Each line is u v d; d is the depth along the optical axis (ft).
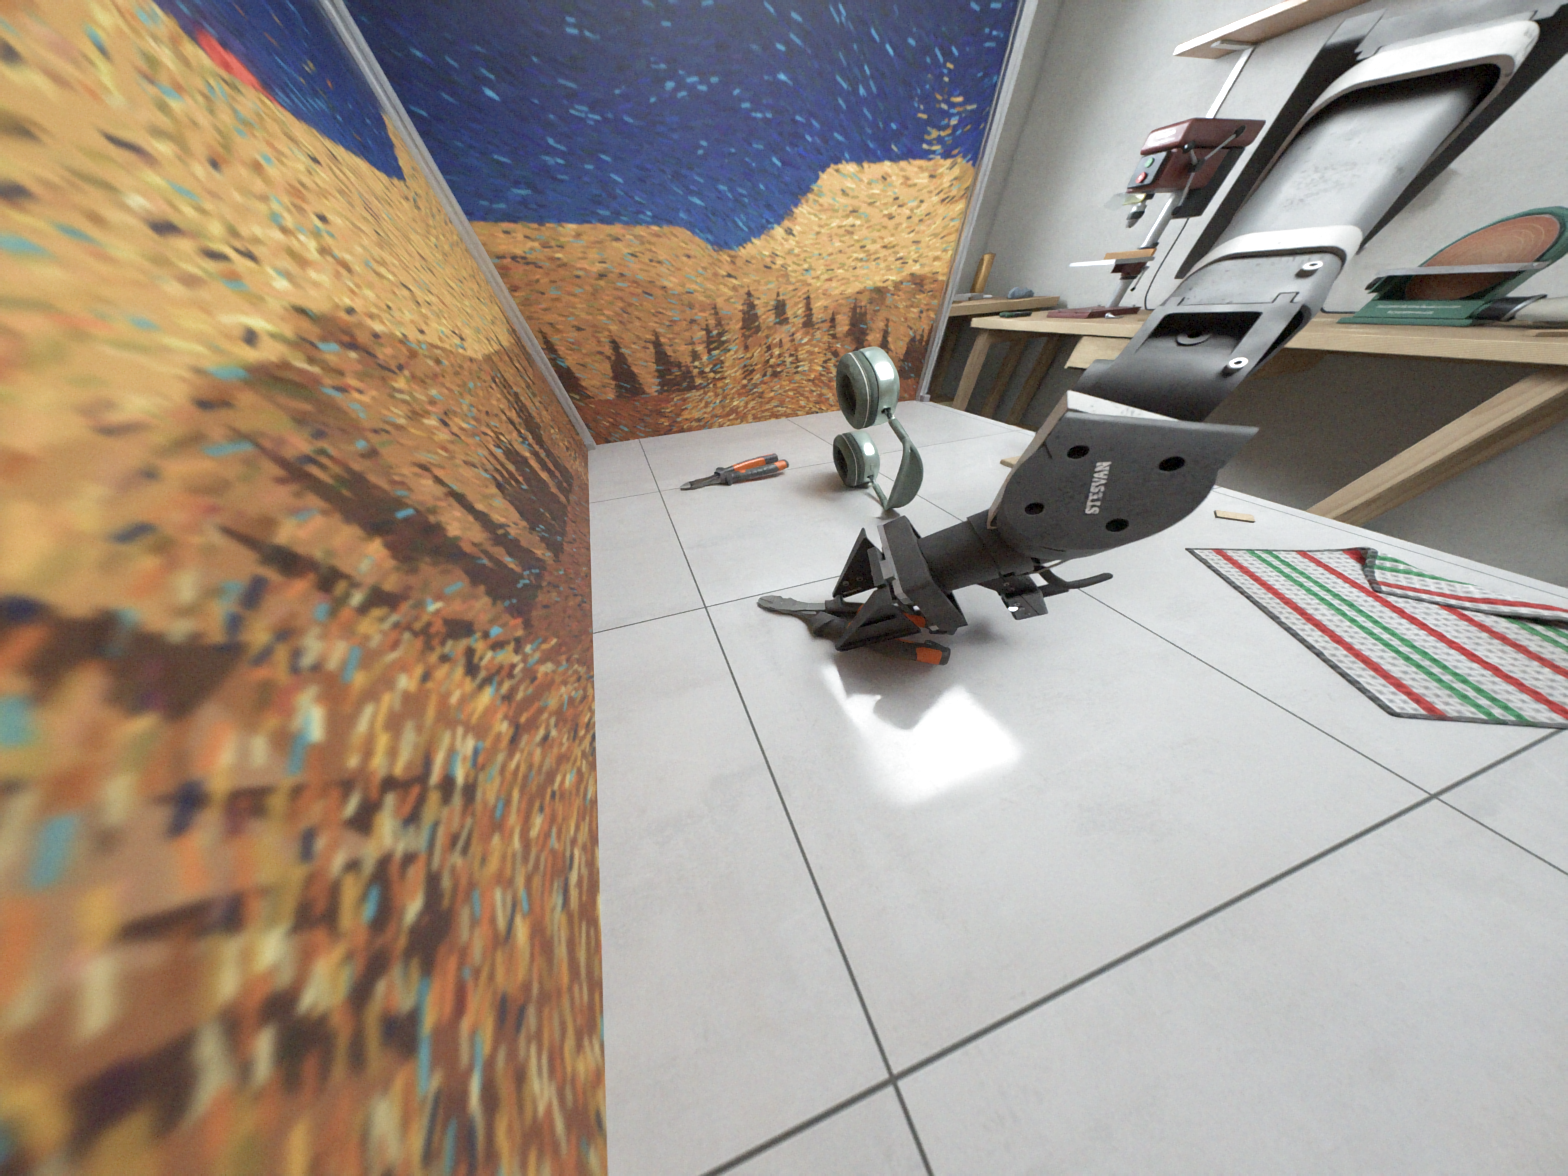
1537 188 2.547
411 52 1.261
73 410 0.273
